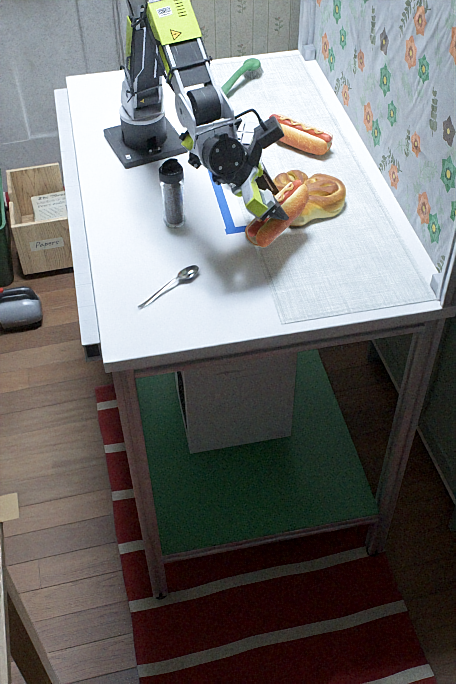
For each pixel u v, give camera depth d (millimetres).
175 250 1464
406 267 1419
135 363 1294
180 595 1954
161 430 2019
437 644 1866
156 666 1838
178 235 1493
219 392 1816
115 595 1962
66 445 2273
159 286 1399
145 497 1620
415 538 2055
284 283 1396
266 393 1854
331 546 2038
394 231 1488
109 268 1433
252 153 1329
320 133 1627
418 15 1326
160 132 1652
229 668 1832
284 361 1782
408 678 1810
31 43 2675
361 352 2499
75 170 1647
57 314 2637
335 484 1902
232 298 1375
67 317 2626
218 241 1479
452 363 1883
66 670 1839
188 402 1819
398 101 1469
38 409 2364
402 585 1968
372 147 1645
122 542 2056
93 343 1312
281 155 1664
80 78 1899
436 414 2034
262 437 1980
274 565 2005
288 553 2027
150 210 1547
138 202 1565
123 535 2069
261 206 1304
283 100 1813
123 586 1978
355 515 1844
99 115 1785
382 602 1934
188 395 1801
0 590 1170
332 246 1462
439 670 1825
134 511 2118
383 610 1920
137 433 1446
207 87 1281
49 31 2661
